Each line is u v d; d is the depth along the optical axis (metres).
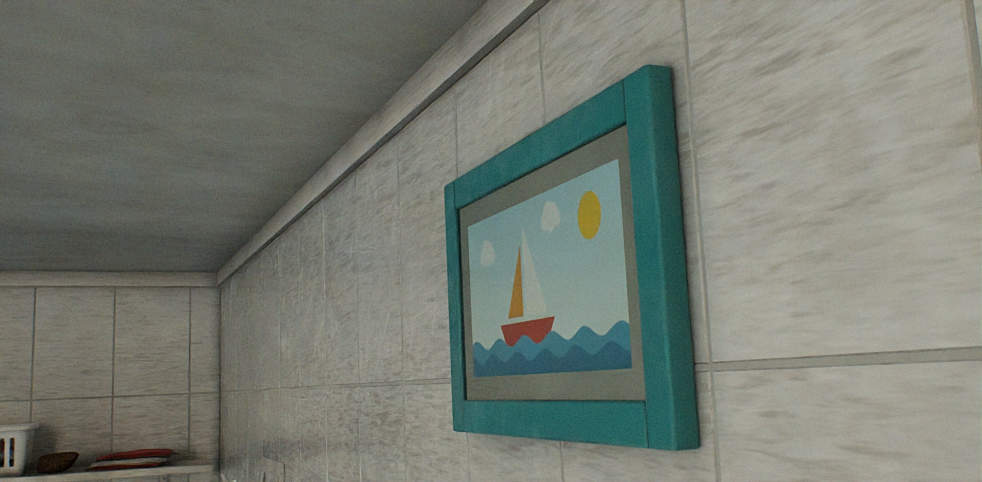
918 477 0.421
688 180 0.590
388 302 1.183
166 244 2.200
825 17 0.482
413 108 1.069
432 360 1.025
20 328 2.537
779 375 0.507
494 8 0.856
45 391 2.535
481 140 0.910
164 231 2.025
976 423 0.394
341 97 1.144
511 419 0.780
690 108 0.592
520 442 0.811
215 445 2.679
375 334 1.234
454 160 0.977
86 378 2.579
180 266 2.586
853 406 0.458
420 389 1.061
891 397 0.436
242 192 1.663
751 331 0.530
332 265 1.468
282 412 1.820
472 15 0.906
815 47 0.488
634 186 0.609
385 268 1.199
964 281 0.401
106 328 2.619
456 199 0.909
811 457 0.483
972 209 0.398
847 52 0.467
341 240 1.417
